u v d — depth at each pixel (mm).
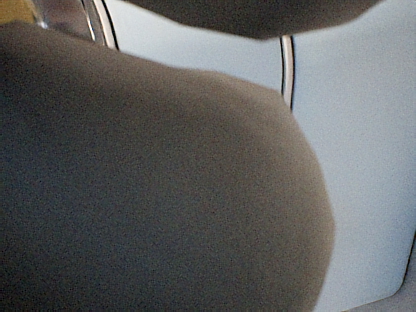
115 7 191
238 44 195
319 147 219
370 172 232
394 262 260
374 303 294
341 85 209
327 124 215
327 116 213
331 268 250
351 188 233
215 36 194
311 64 202
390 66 211
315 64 202
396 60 211
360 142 223
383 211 244
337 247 245
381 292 268
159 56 190
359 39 204
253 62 197
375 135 224
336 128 217
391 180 237
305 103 208
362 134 222
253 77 199
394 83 215
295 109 208
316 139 217
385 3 205
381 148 228
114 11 190
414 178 240
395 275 265
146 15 191
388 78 213
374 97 215
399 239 254
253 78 199
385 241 252
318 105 210
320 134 216
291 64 200
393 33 207
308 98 207
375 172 232
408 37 209
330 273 251
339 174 227
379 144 226
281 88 205
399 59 211
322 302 259
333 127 216
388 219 247
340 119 216
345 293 260
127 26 189
